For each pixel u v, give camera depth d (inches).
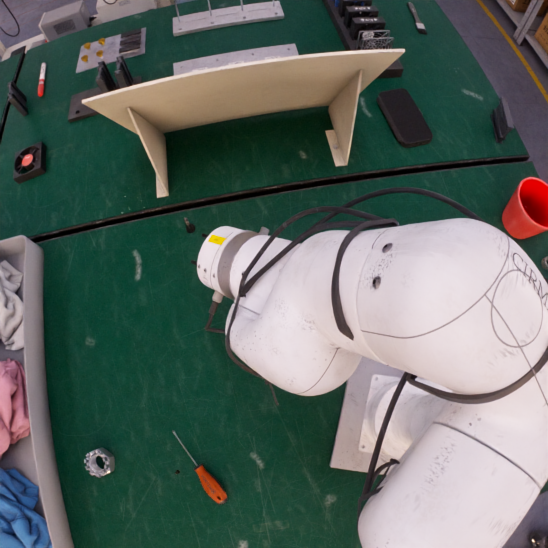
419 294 5.78
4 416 20.74
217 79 19.43
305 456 23.00
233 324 13.17
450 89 32.21
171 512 21.85
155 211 28.96
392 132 30.52
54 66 35.03
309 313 9.51
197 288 26.71
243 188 29.07
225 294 16.07
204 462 22.98
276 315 10.21
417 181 29.00
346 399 23.62
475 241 5.66
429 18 35.87
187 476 22.68
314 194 28.77
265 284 13.62
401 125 29.93
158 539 21.17
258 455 23.10
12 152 31.41
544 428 5.76
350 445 22.67
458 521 5.47
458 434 6.58
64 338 25.71
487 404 6.22
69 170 30.28
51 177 30.16
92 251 27.81
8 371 22.55
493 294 5.32
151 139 25.56
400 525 6.01
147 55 34.44
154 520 21.63
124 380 24.75
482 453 5.99
